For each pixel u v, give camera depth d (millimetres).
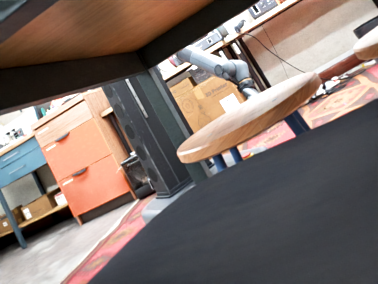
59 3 435
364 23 2833
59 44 585
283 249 147
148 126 1378
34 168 3344
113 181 2967
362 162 175
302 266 128
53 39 546
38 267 2396
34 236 3755
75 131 3110
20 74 567
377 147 180
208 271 162
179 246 202
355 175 168
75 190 3079
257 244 163
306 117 2424
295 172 212
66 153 3127
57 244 2814
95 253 2036
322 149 221
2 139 4244
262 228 174
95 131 3046
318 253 130
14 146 3394
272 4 2876
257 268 144
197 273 165
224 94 2819
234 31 2863
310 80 657
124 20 663
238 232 183
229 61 1370
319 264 123
